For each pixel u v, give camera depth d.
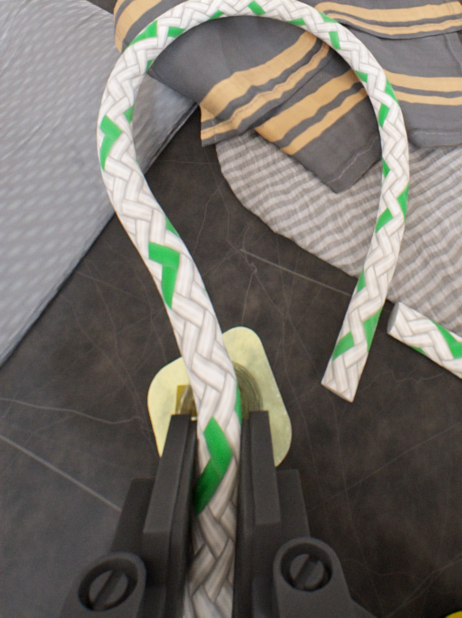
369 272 0.169
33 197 0.180
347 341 0.157
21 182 0.183
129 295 0.167
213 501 0.107
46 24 0.220
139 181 0.142
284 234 0.185
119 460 0.140
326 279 0.179
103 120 0.153
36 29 0.218
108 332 0.160
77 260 0.171
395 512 0.141
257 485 0.095
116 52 0.215
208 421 0.113
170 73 0.195
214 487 0.107
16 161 0.188
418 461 0.149
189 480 0.099
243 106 0.190
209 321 0.123
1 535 0.128
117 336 0.159
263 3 0.213
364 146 0.204
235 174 0.196
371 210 0.193
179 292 0.124
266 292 0.173
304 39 0.248
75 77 0.208
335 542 0.135
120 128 0.152
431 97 0.221
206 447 0.110
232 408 0.115
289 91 0.216
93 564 0.079
